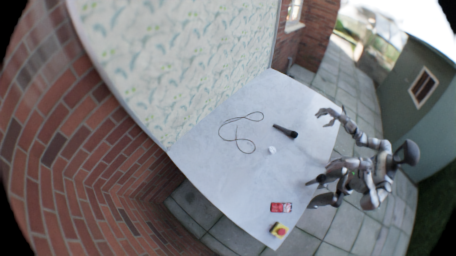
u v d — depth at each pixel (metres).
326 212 1.108
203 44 0.565
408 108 0.974
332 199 0.648
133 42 0.320
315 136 0.827
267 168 0.718
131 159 0.659
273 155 0.762
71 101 0.251
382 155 0.397
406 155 0.217
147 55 0.393
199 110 0.843
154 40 0.378
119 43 0.281
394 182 1.052
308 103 1.007
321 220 1.062
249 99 1.025
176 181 1.281
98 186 0.477
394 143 1.208
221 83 0.862
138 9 0.256
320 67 2.870
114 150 0.529
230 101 1.014
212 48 0.623
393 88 1.572
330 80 2.546
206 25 0.504
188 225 1.110
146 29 0.327
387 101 1.774
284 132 0.852
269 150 0.760
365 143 0.516
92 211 0.302
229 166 0.730
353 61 3.510
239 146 0.801
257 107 0.978
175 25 0.401
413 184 0.818
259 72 1.204
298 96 1.052
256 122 0.901
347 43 5.071
